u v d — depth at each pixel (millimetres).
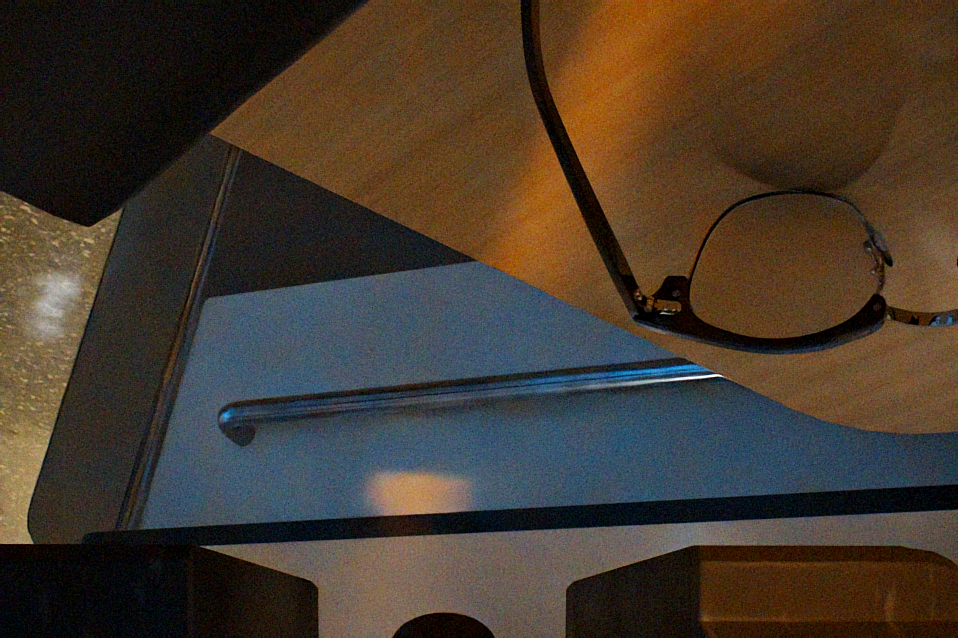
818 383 650
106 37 139
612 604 251
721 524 764
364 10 519
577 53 517
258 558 904
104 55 141
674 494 806
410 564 871
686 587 218
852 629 208
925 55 489
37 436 3369
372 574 892
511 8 506
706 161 549
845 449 773
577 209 585
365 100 557
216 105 144
